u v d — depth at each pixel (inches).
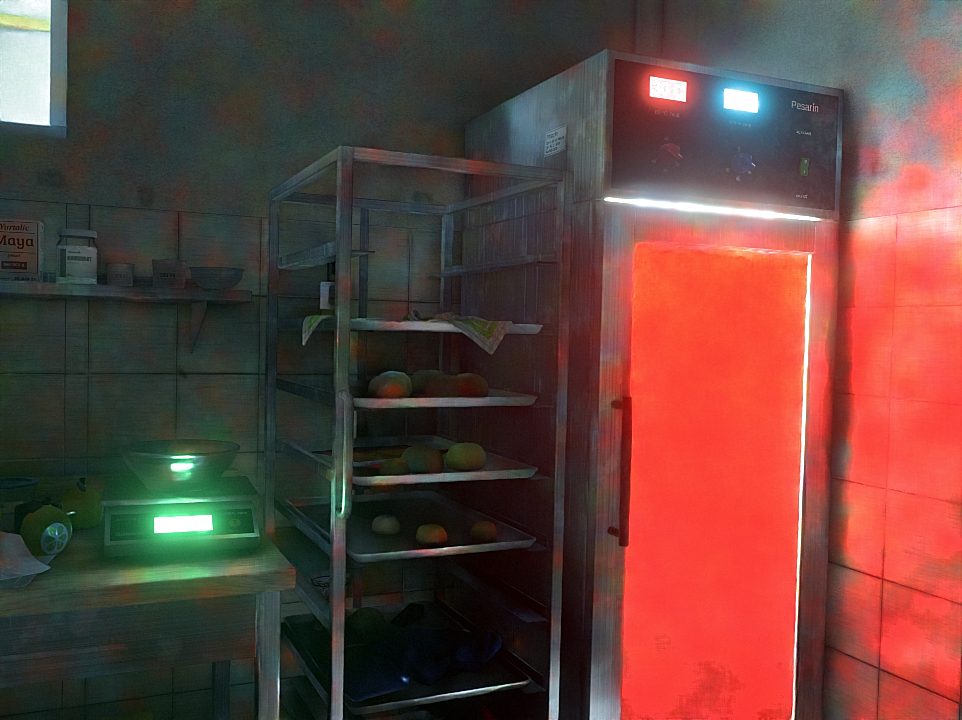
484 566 91.68
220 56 87.70
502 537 77.43
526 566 83.01
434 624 90.15
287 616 89.46
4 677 58.53
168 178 86.22
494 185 90.21
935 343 73.07
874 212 78.90
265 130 89.73
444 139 97.47
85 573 62.26
